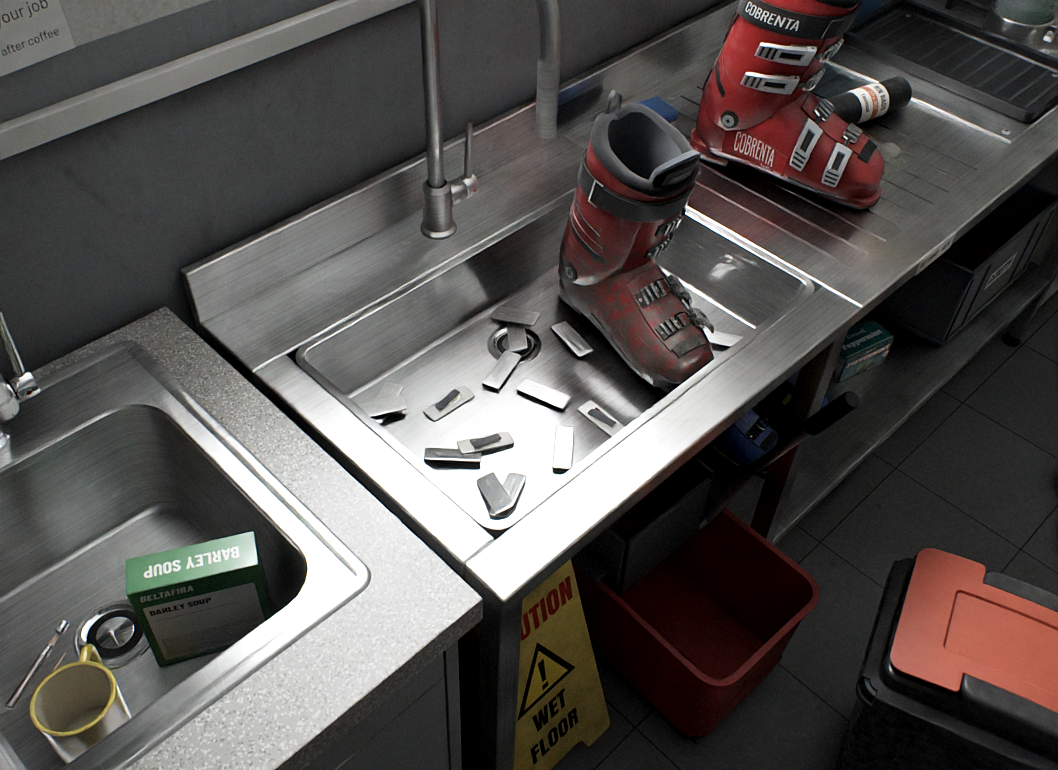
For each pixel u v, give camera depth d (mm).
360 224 1472
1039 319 2718
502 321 1563
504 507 1289
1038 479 2340
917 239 1537
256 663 977
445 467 1359
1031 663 1456
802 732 1901
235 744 926
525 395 1456
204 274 1318
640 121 1358
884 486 2309
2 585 1208
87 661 1062
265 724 940
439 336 1526
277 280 1415
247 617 1140
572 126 1713
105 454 1219
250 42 1204
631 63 1738
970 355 2289
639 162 1409
